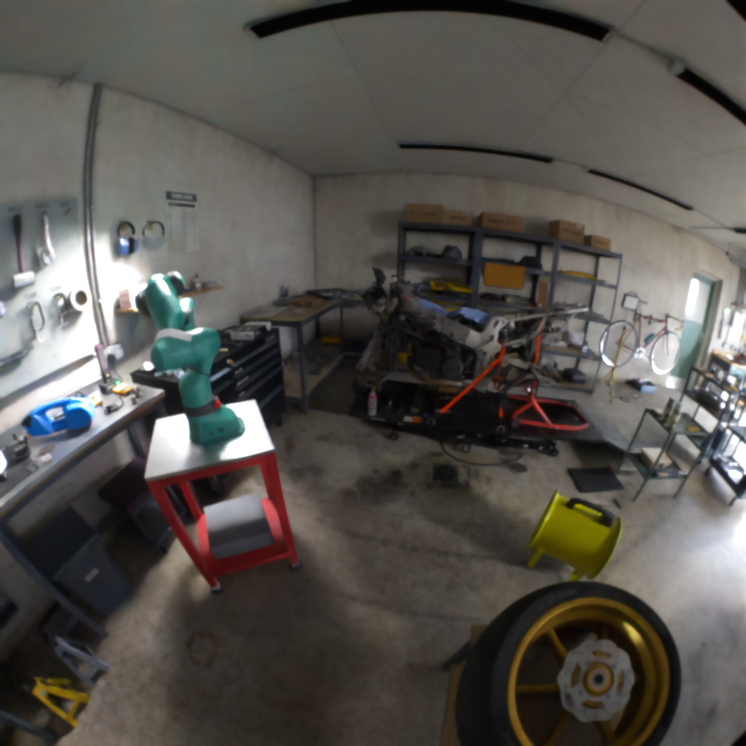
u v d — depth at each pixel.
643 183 1.626
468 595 1.117
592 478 1.737
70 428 0.805
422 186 3.193
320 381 2.958
